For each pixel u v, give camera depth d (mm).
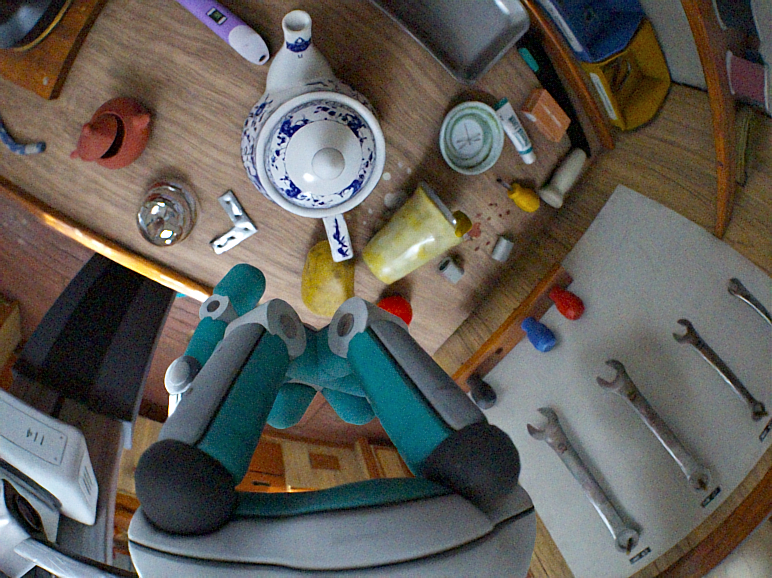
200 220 325
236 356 62
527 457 351
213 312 120
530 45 282
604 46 286
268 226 358
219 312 119
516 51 310
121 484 941
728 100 105
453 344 557
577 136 385
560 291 382
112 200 269
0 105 114
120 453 390
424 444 52
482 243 470
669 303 276
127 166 258
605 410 298
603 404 304
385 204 389
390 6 249
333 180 215
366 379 71
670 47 250
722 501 116
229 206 325
